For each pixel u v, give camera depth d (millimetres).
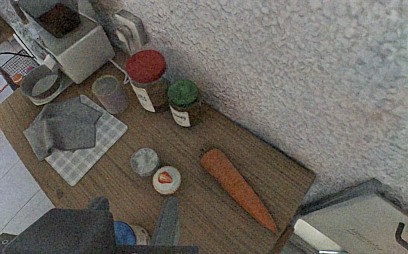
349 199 479
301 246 1136
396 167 361
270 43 359
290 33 321
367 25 239
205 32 441
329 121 399
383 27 227
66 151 590
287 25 314
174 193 535
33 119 647
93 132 612
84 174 559
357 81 302
